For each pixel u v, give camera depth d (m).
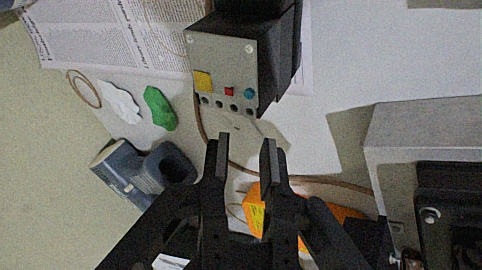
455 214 0.142
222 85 0.167
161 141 0.420
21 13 0.387
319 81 0.232
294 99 0.256
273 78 0.175
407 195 0.192
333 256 0.141
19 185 0.409
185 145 0.395
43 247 0.427
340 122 0.247
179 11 0.256
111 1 0.290
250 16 0.166
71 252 0.455
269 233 0.143
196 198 0.149
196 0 0.240
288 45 0.189
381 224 0.209
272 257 0.126
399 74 0.198
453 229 0.148
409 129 0.181
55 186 0.444
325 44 0.211
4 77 0.404
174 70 0.309
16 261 0.401
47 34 0.387
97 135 0.499
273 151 0.178
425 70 0.189
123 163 0.440
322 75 0.227
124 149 0.452
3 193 0.395
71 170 0.463
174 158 0.400
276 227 0.135
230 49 0.148
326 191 0.312
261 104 0.168
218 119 0.325
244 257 0.128
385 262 0.204
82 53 0.374
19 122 0.414
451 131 0.165
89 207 0.481
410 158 0.173
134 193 0.450
